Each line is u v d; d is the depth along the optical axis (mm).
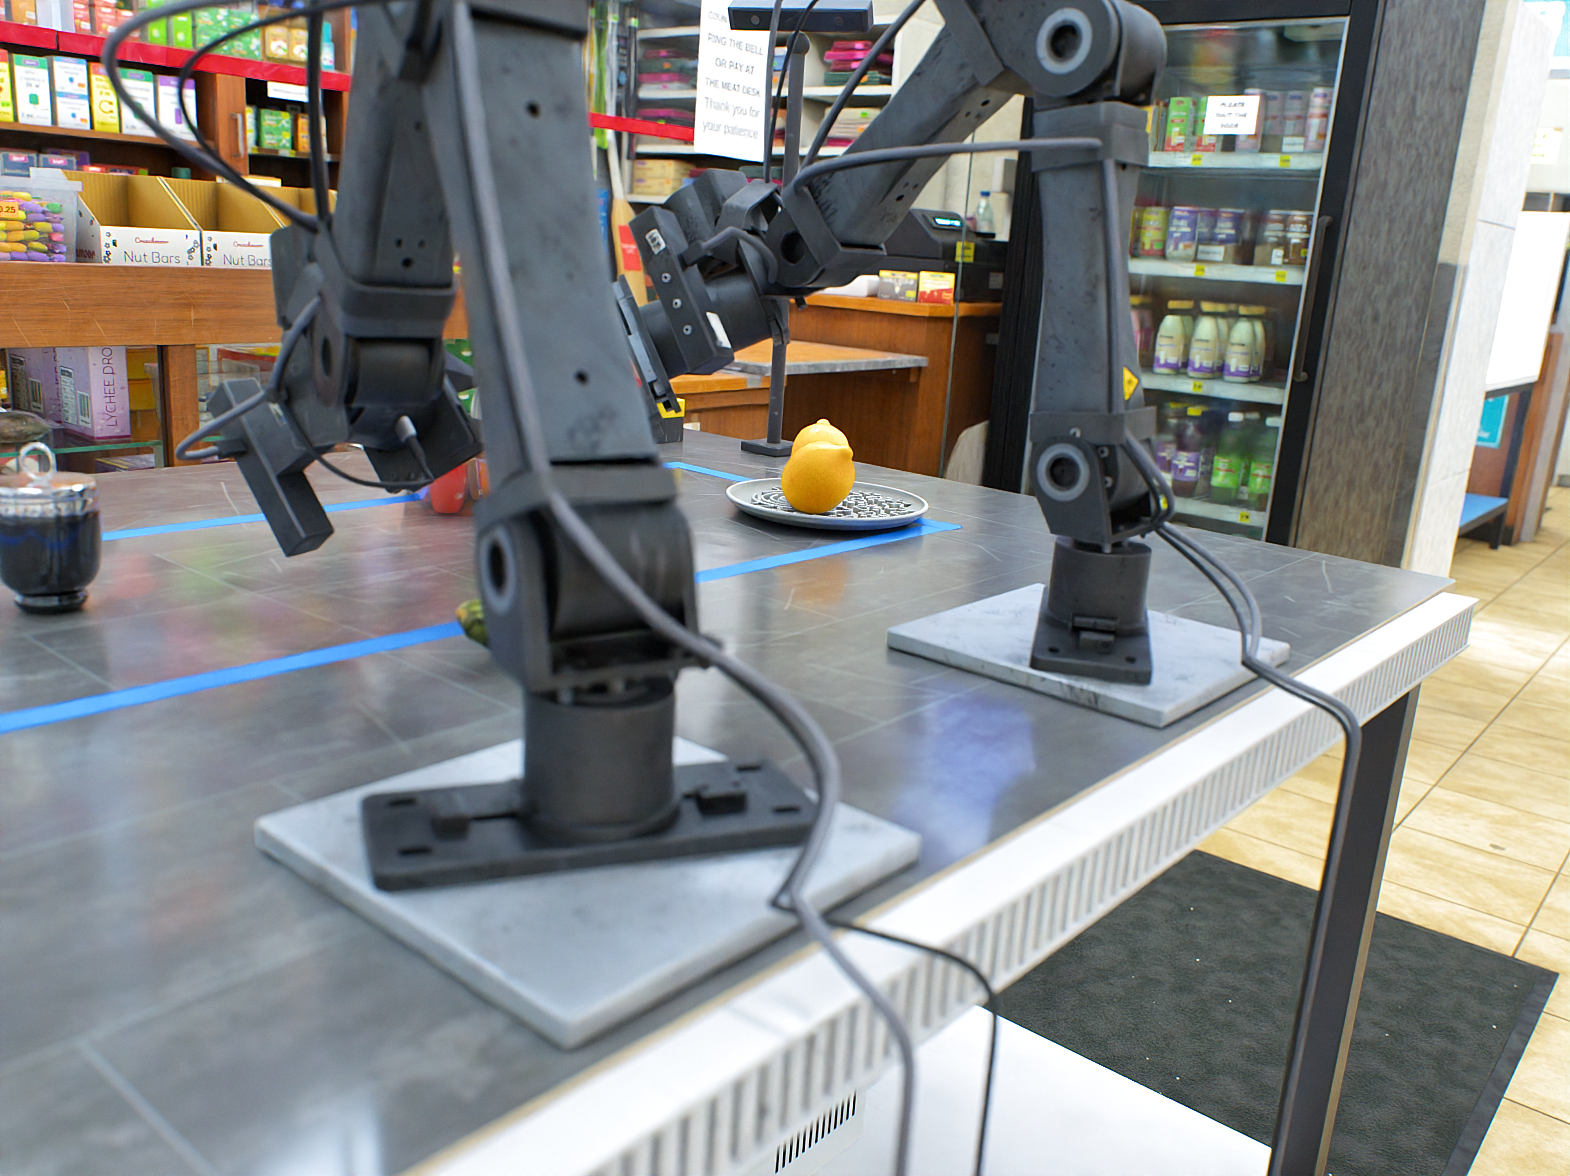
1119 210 842
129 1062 410
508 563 514
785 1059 458
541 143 557
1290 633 984
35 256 1691
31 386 1929
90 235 1745
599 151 4657
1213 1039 1982
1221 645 895
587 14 567
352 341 742
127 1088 398
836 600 992
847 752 698
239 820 576
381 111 638
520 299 539
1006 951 575
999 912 558
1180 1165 1358
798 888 491
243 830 567
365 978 464
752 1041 447
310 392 813
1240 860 2599
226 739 662
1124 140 812
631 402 547
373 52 624
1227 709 806
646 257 956
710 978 478
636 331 1018
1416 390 3475
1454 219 3356
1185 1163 1362
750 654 851
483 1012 448
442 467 934
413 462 910
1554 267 5507
